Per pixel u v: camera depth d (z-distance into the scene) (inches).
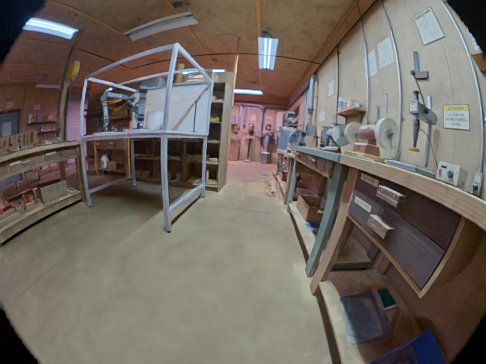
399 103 28.64
